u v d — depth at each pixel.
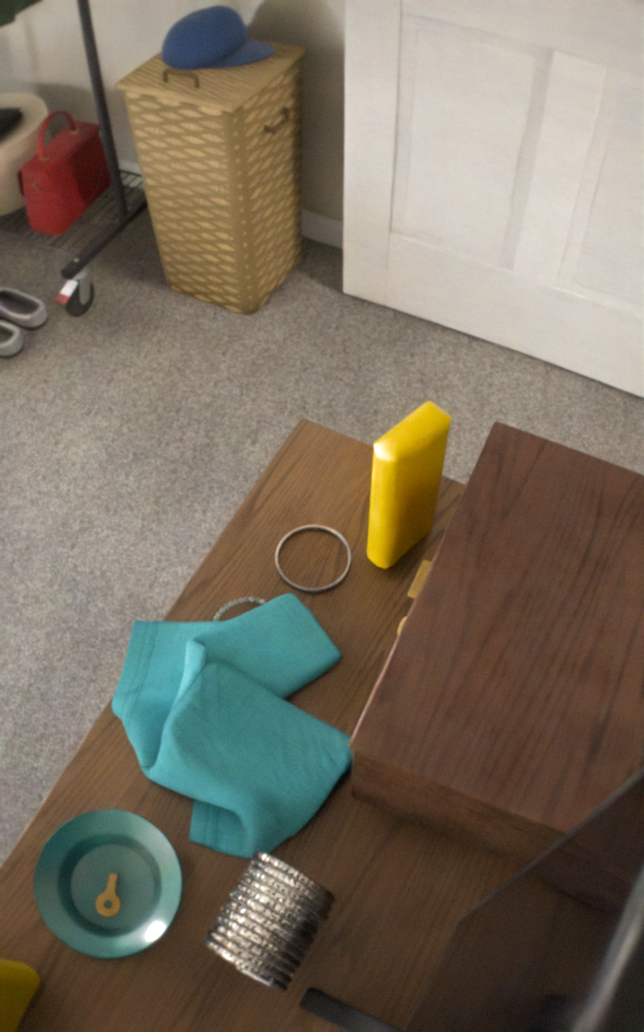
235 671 0.667
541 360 1.994
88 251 1.976
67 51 2.044
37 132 1.986
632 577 0.585
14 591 1.652
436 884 0.605
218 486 1.791
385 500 0.652
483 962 0.329
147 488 1.787
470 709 0.533
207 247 1.909
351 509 0.784
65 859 0.596
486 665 0.549
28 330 2.043
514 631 0.563
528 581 0.583
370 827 0.629
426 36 1.427
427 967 0.571
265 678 0.678
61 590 1.655
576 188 1.560
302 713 0.668
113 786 0.643
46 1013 0.542
